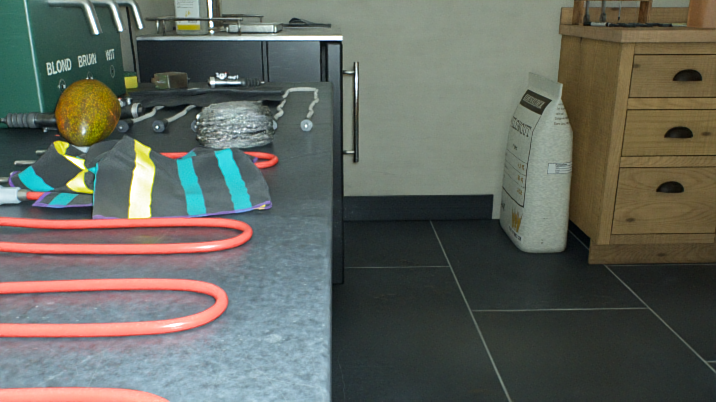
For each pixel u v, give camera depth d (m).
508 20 2.698
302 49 1.778
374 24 2.685
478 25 2.700
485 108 2.809
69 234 0.479
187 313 0.357
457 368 1.751
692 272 2.375
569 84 2.638
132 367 0.304
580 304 2.123
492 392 1.643
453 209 2.935
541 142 2.426
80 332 0.328
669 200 2.328
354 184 2.895
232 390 0.286
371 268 2.411
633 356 1.810
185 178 0.581
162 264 0.424
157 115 0.987
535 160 2.455
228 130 0.739
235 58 1.779
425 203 2.922
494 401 1.606
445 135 2.840
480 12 2.685
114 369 0.302
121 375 0.298
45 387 0.288
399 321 2.010
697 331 1.948
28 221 0.484
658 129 2.245
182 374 0.298
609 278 2.323
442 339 1.902
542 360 1.790
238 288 0.388
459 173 2.896
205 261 0.429
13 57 0.850
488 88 2.783
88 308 0.363
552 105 2.392
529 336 1.919
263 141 0.762
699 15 2.334
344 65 2.732
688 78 2.168
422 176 2.894
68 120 0.745
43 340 0.328
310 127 0.862
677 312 2.068
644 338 1.907
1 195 0.542
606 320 2.016
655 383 1.682
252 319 0.350
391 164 2.872
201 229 0.490
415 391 1.648
